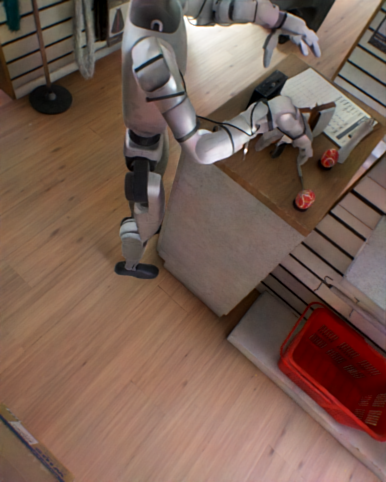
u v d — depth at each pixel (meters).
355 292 0.864
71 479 1.150
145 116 0.862
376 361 1.368
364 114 1.152
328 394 1.240
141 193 1.039
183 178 1.103
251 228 1.033
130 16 0.708
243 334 1.524
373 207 1.008
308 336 1.538
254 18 0.879
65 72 2.152
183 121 0.719
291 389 1.453
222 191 1.015
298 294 1.504
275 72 1.025
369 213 1.024
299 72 1.203
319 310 1.391
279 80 1.010
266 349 1.512
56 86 2.081
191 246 1.348
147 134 0.990
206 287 1.488
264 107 0.755
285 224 0.927
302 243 1.294
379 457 1.393
